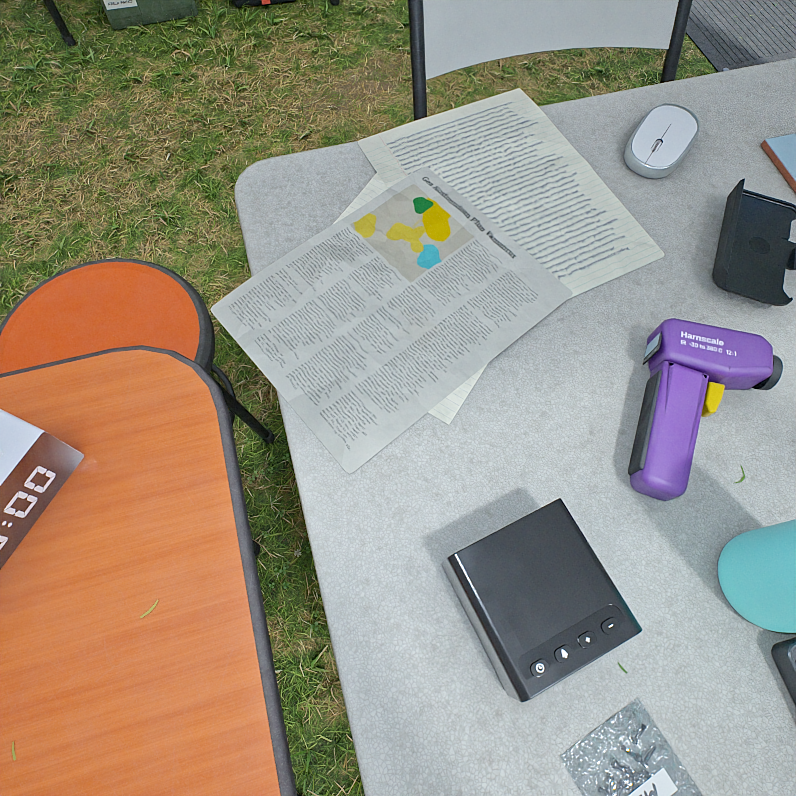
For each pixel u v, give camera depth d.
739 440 0.459
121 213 1.483
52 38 1.775
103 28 1.801
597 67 1.772
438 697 0.376
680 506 0.434
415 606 0.400
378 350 0.485
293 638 1.059
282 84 1.707
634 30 0.833
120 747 0.360
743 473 0.446
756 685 0.383
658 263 0.533
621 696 0.378
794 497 0.439
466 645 0.390
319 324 0.495
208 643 0.387
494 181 0.571
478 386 0.474
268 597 1.074
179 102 1.665
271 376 0.474
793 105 0.631
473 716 0.372
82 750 0.359
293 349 0.485
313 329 0.493
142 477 0.435
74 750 0.359
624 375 0.482
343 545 0.417
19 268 1.402
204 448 0.446
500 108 0.619
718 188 0.575
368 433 0.454
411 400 0.466
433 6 0.755
